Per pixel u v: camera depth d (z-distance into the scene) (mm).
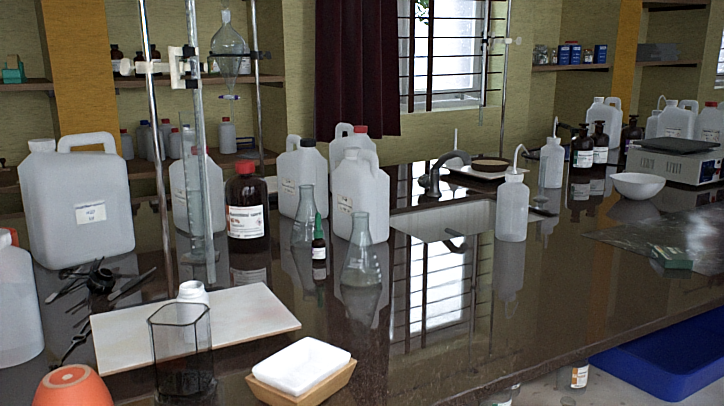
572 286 1165
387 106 3495
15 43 3012
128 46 3277
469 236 1468
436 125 3798
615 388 1332
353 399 800
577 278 1204
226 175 3728
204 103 3557
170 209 1728
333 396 807
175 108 3478
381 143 3613
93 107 2754
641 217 1617
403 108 3819
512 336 968
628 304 1084
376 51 3280
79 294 1145
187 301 875
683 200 1786
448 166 2160
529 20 4001
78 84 2702
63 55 2647
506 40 2081
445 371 866
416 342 950
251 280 1204
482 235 1475
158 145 983
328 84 3229
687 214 1639
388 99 3480
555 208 1710
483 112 3976
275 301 1037
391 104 3480
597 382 1355
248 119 3719
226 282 1195
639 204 1746
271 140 3508
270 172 3595
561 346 936
